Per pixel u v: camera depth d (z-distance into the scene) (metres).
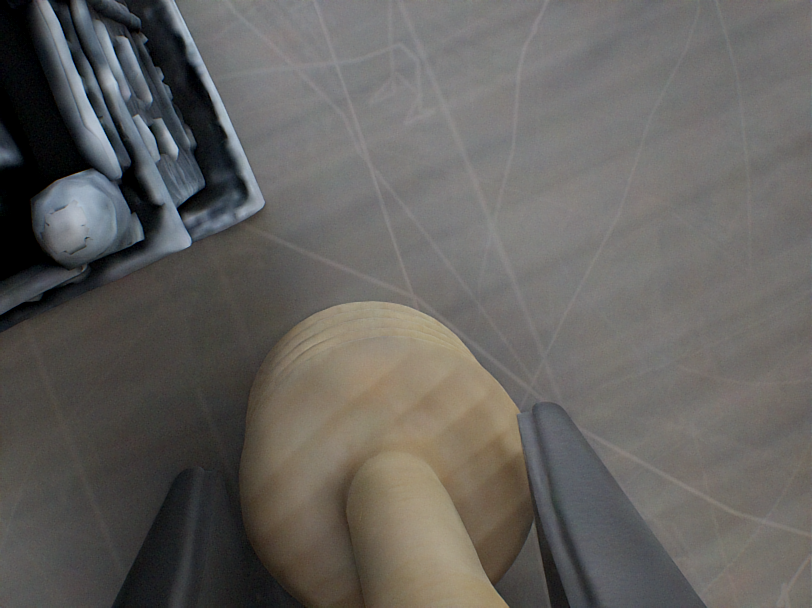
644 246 0.134
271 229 0.131
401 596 0.074
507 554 0.109
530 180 0.133
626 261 0.134
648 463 0.136
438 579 0.074
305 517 0.107
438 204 0.132
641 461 0.136
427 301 0.133
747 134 0.134
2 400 0.131
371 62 0.130
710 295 0.135
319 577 0.108
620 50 0.132
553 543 0.089
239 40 0.129
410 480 0.096
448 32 0.131
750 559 0.138
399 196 0.132
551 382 0.134
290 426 0.107
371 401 0.107
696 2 0.132
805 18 0.133
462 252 0.133
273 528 0.107
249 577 0.109
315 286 0.132
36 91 0.068
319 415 0.107
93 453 0.132
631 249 0.134
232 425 0.132
